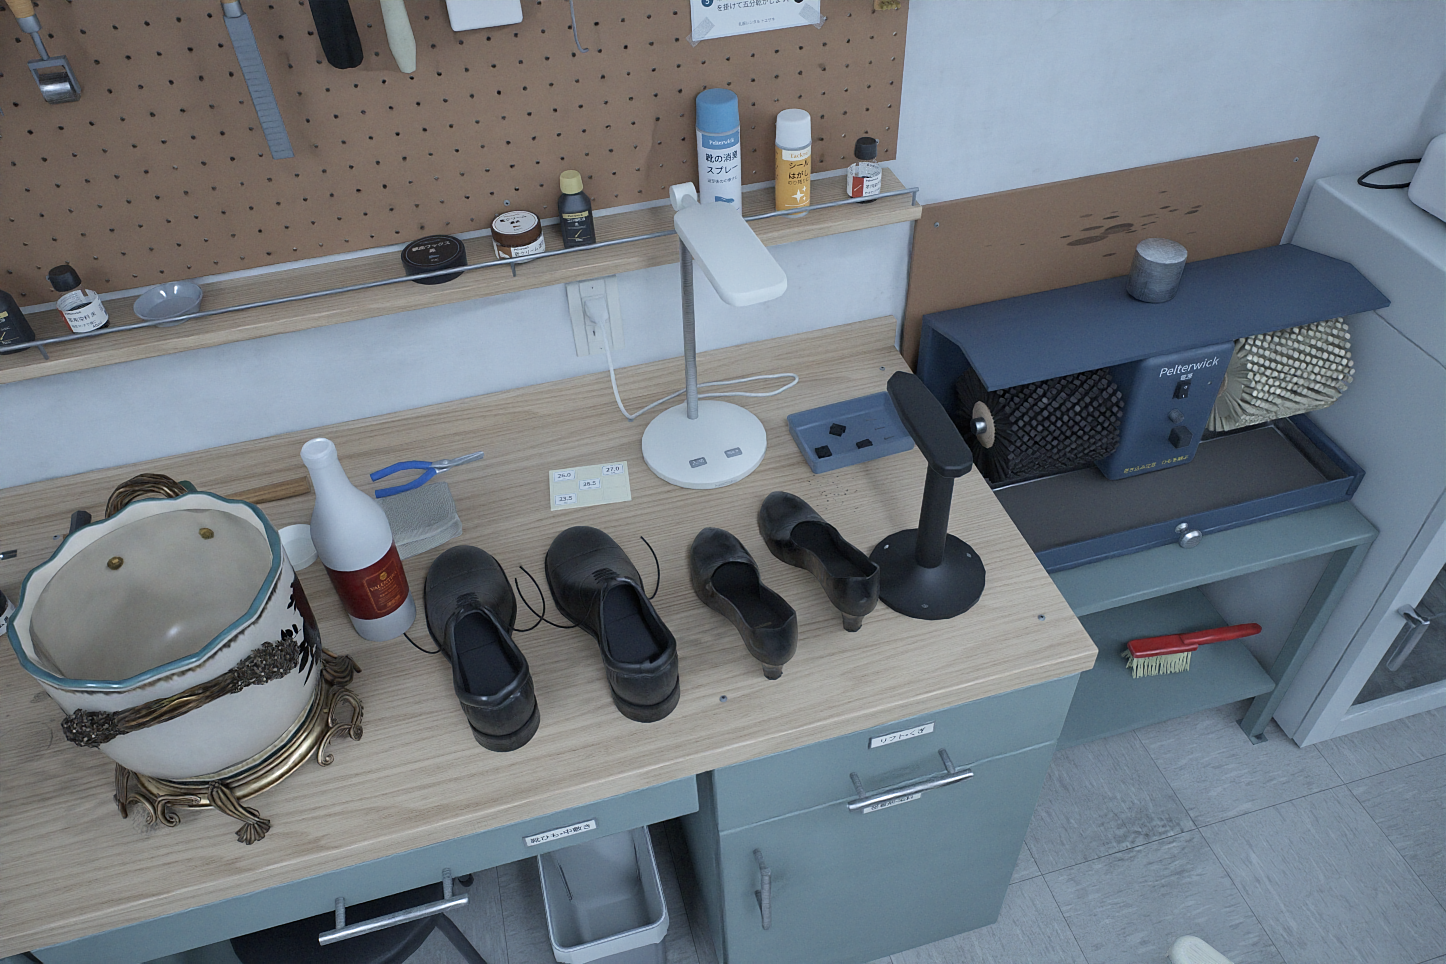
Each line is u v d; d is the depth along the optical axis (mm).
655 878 1588
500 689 1081
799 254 1519
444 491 1402
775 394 1561
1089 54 1429
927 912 1603
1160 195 1598
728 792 1201
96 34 1077
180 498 1070
